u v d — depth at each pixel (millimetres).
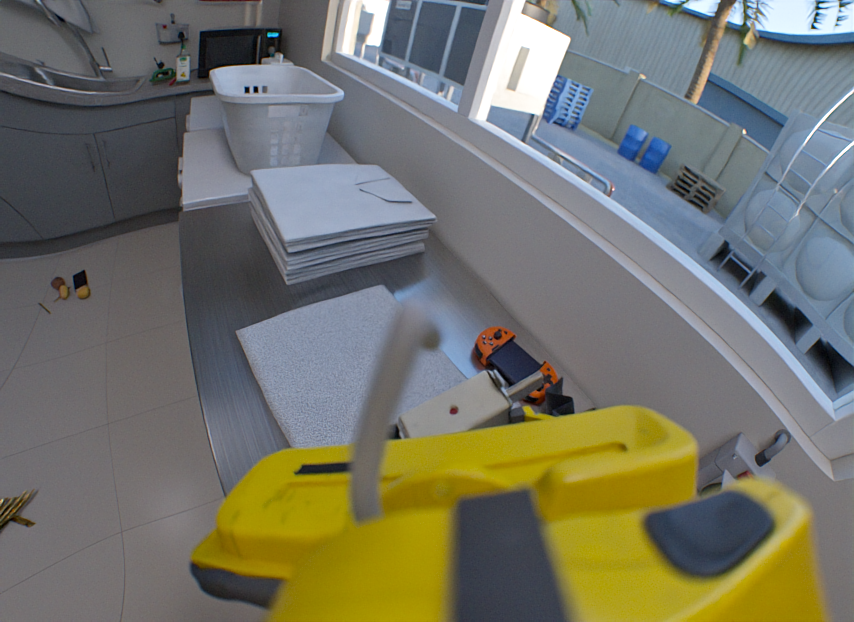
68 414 872
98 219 1394
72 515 694
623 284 511
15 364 910
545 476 97
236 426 398
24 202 1089
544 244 619
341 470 133
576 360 624
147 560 697
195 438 1062
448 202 816
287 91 1084
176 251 1678
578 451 124
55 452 778
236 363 462
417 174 891
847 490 272
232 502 109
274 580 82
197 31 1439
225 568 87
